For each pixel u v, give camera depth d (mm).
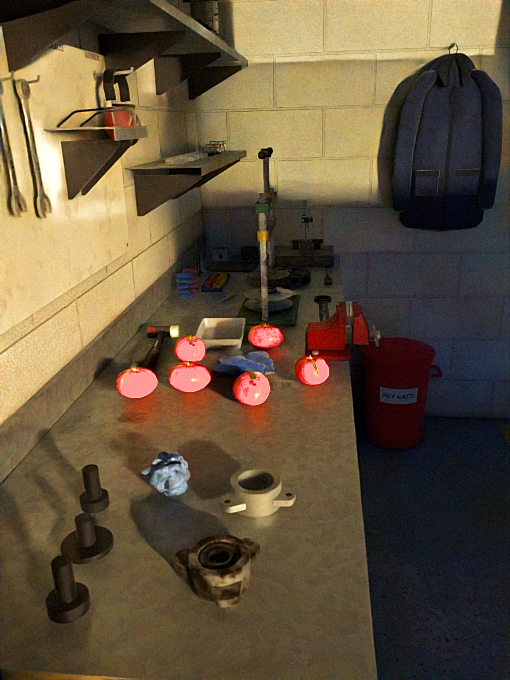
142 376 1408
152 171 2100
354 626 774
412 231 2877
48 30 1090
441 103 2553
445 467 2740
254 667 720
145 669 721
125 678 711
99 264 1588
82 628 783
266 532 956
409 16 2562
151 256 2101
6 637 772
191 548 858
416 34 2582
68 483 1103
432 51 2598
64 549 911
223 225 2971
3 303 1117
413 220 2762
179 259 2482
